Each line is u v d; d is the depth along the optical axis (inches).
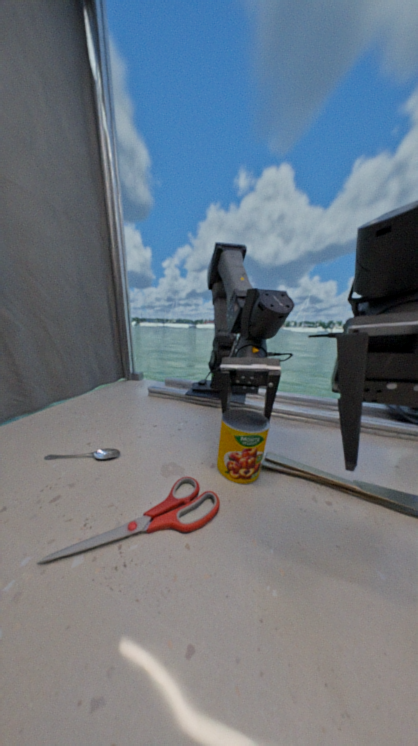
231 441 10.74
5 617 6.06
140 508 9.78
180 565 7.51
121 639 5.71
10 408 18.05
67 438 15.45
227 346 21.69
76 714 4.60
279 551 8.09
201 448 14.73
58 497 10.25
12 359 17.34
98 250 24.19
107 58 19.67
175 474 12.08
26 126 15.84
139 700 4.79
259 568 7.50
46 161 17.64
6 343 16.76
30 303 18.28
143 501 10.17
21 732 4.38
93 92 20.74
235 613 6.30
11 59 14.45
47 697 4.79
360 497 10.84
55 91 17.47
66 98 18.29
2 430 16.28
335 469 12.96
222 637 5.80
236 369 12.63
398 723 4.61
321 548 8.25
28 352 18.60
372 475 12.53
